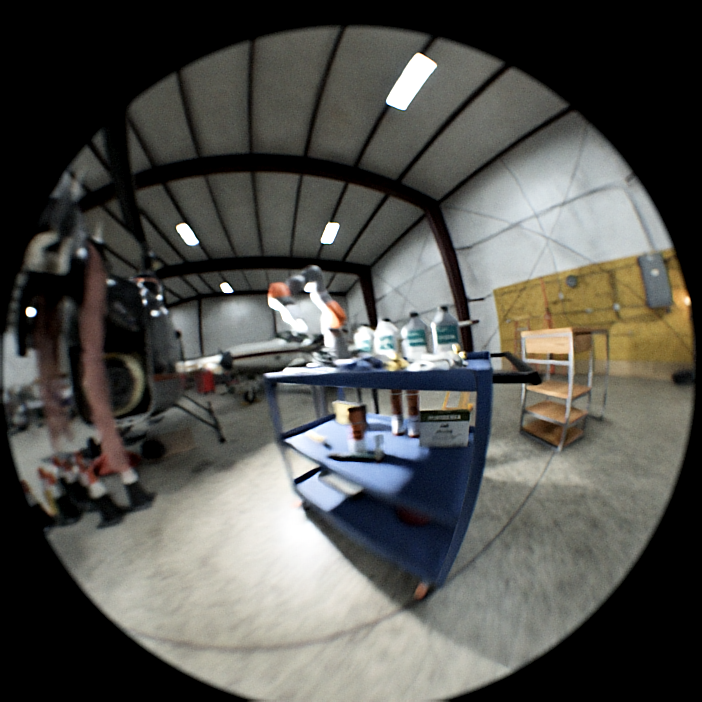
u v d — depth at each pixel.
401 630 0.201
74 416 2.446
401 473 0.529
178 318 10.487
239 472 1.309
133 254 3.935
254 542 0.626
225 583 0.349
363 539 0.526
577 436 0.734
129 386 1.001
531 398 1.863
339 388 1.215
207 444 1.854
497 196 2.680
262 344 4.301
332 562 0.543
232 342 12.280
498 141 1.469
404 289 7.895
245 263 7.845
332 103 1.341
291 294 1.181
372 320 10.456
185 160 1.710
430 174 3.364
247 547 0.585
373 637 0.190
